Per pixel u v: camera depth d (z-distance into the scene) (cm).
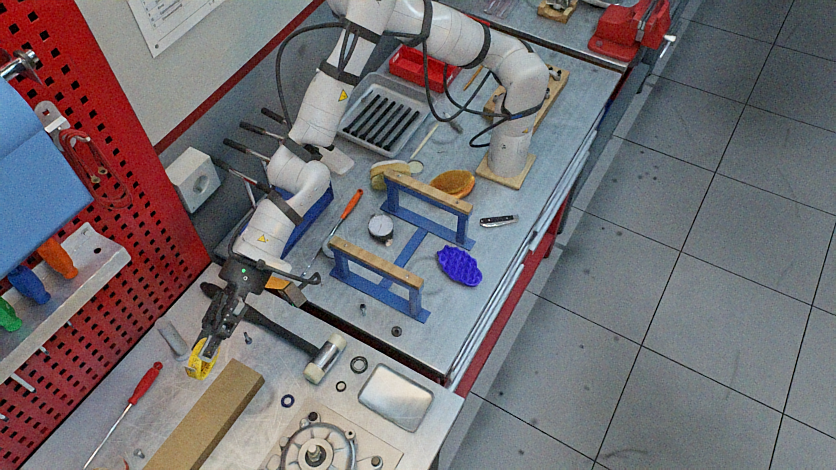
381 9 103.0
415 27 114.1
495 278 140.2
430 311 135.6
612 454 206.2
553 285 240.5
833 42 315.6
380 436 118.9
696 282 241.5
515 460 204.8
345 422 119.6
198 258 135.8
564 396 216.4
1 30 81.1
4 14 80.7
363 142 158.2
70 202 79.8
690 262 246.4
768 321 232.8
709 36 319.6
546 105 164.9
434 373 130.7
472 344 148.2
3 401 111.9
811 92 297.2
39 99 89.0
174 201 121.3
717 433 210.4
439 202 136.7
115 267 106.2
